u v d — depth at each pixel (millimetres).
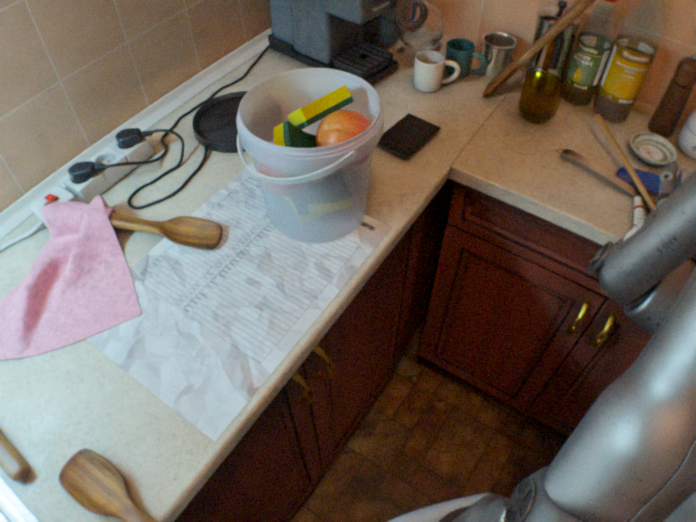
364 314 958
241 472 771
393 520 564
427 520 558
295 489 1124
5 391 629
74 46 794
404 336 1461
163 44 952
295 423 877
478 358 1316
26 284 702
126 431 597
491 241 989
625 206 822
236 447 708
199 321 697
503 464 1367
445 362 1419
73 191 838
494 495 486
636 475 319
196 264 762
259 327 689
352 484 1348
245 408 616
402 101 1022
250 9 1108
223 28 1067
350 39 1071
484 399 1495
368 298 934
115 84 901
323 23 994
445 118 983
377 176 878
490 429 1434
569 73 976
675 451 306
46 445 583
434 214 1133
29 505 535
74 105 847
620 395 348
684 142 900
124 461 573
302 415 889
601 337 981
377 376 1322
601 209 818
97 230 766
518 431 1426
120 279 744
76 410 614
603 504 335
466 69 1058
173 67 1001
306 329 685
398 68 1106
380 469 1372
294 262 760
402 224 807
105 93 891
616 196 838
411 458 1389
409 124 937
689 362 312
